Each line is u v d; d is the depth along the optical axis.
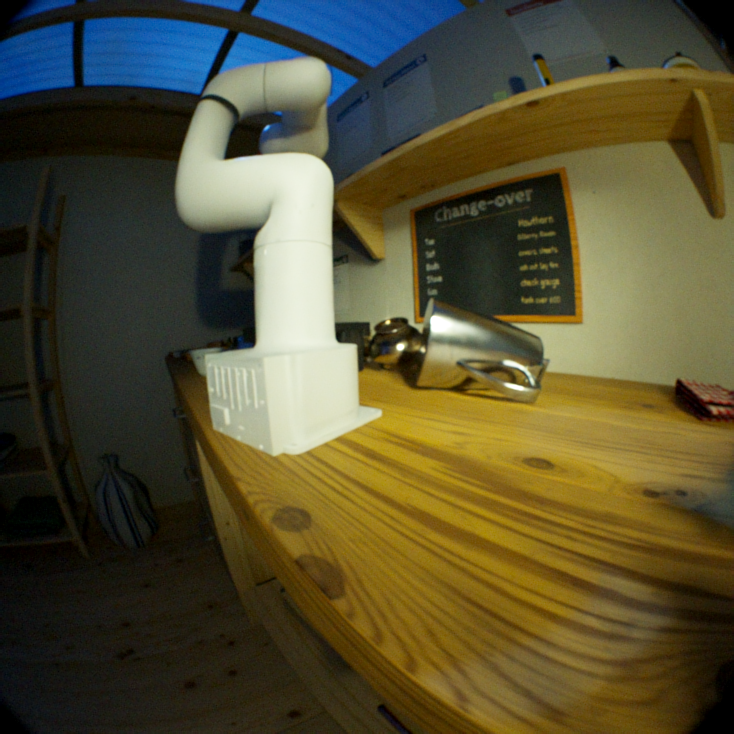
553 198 0.469
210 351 0.622
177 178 0.236
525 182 0.508
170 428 1.511
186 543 1.192
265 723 0.398
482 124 0.396
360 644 0.076
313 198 0.252
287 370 0.229
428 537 0.124
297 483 0.181
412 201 0.778
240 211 0.255
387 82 0.749
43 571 0.638
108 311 1.233
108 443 1.270
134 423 1.372
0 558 0.507
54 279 0.975
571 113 0.296
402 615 0.081
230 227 0.273
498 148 0.468
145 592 0.811
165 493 1.490
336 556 0.115
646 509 0.101
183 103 0.869
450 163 0.559
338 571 0.105
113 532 1.013
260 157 0.243
